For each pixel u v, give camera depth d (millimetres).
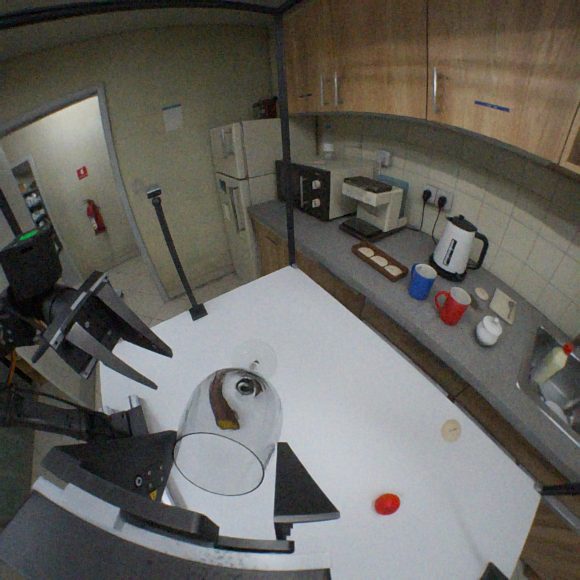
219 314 777
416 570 158
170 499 295
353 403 519
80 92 628
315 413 507
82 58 490
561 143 185
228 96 1316
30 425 160
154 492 74
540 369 416
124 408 490
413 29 297
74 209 1883
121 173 1221
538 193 421
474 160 618
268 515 312
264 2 611
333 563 208
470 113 363
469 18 170
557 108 153
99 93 725
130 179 1295
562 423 230
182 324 746
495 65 209
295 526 289
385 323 773
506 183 535
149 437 95
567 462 159
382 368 587
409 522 254
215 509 314
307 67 736
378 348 639
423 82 418
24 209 766
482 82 269
